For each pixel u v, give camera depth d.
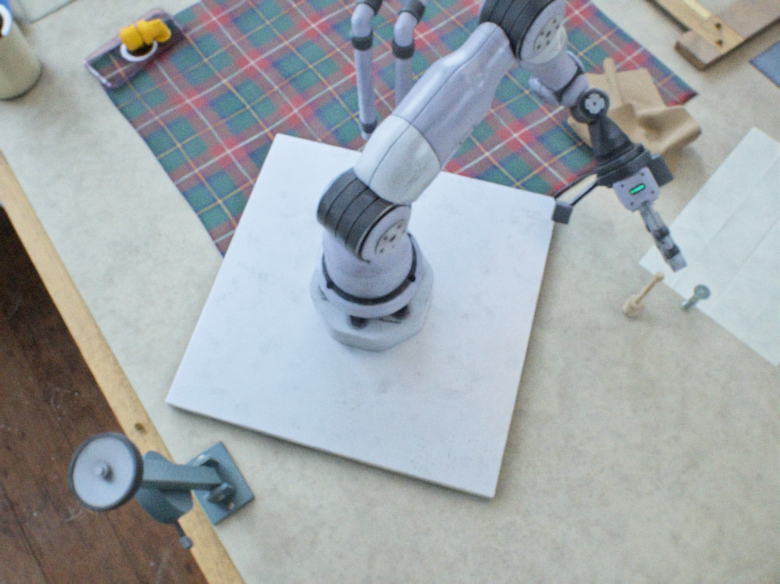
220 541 0.760
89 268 0.889
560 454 0.785
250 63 1.015
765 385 0.812
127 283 0.880
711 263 0.876
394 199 0.616
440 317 0.833
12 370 1.757
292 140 0.937
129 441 0.551
